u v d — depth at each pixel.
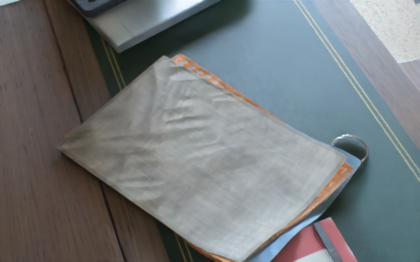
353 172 0.597
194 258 0.554
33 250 0.566
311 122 0.642
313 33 0.721
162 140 0.628
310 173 0.595
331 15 0.739
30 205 0.596
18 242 0.572
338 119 0.642
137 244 0.565
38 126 0.655
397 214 0.572
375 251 0.550
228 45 0.715
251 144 0.620
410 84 0.668
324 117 0.645
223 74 0.688
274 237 0.546
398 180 0.594
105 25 0.725
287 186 0.588
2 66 0.711
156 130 0.636
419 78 1.102
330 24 0.730
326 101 0.658
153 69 0.689
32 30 0.746
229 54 0.706
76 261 0.558
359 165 0.599
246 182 0.592
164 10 0.736
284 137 0.623
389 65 0.686
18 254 0.565
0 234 0.578
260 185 0.590
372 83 0.671
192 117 0.644
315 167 0.599
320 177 0.592
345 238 0.559
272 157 0.609
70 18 0.756
